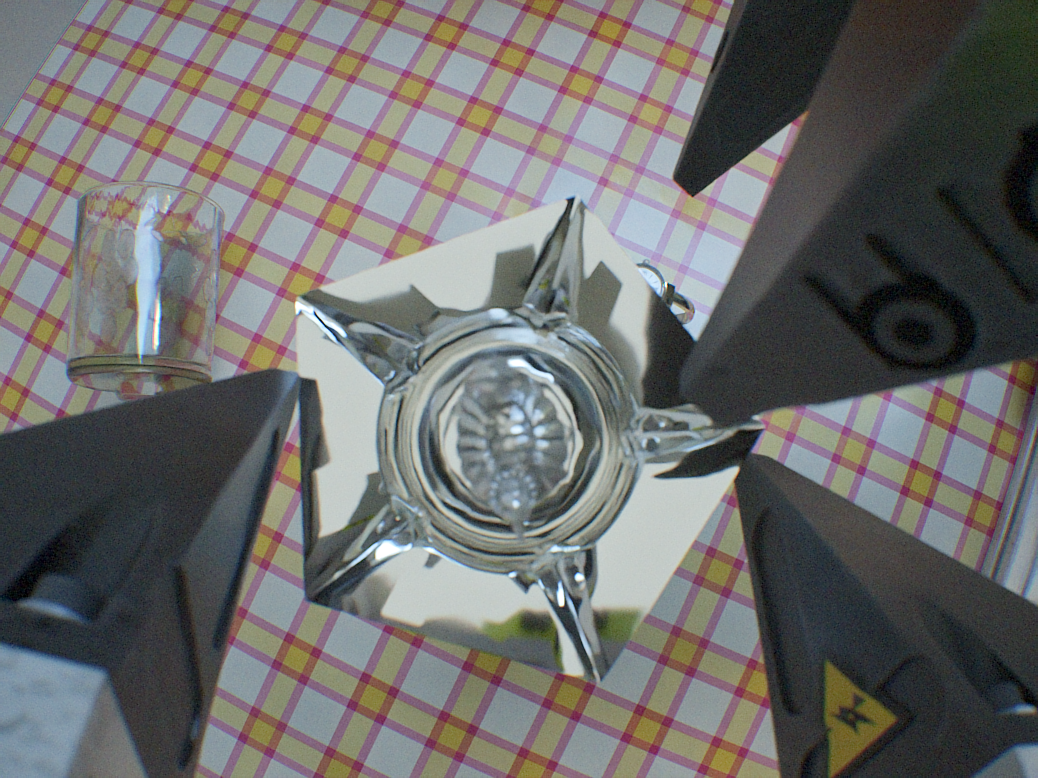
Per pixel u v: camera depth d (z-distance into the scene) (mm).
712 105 126
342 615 407
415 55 472
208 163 458
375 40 475
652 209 452
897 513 418
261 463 85
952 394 432
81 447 68
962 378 434
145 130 463
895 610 73
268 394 93
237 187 455
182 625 61
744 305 55
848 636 77
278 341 436
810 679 84
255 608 408
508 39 475
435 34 475
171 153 460
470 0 481
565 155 459
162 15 481
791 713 85
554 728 396
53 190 456
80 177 457
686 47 474
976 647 70
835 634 80
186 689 65
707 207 453
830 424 428
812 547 89
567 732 396
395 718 397
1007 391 432
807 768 79
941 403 431
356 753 393
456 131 462
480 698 399
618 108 465
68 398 429
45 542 53
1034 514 388
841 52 51
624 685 401
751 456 112
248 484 79
